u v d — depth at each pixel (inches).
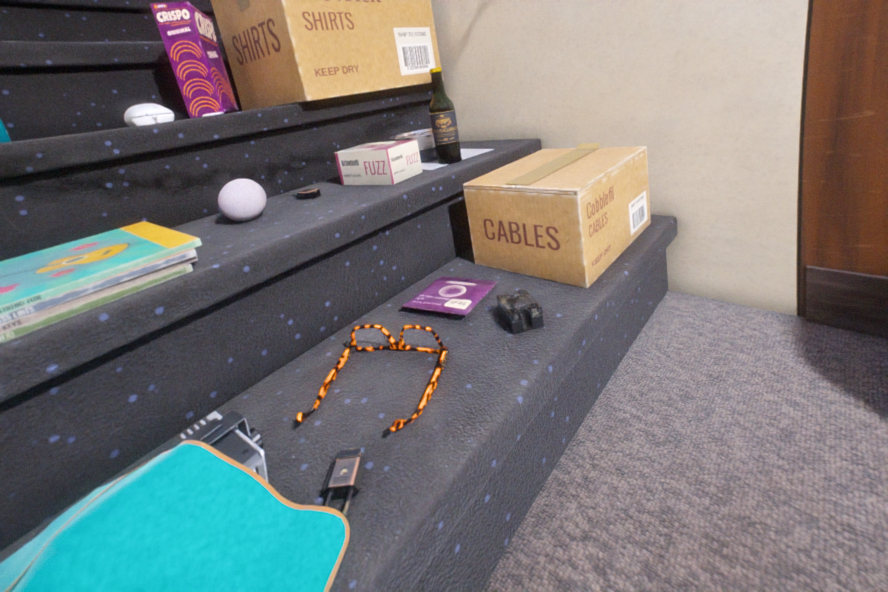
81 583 12.18
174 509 13.55
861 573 17.39
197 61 32.60
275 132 34.00
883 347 27.69
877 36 25.21
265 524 14.12
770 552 18.10
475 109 45.12
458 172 31.87
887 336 28.35
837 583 17.15
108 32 44.59
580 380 24.45
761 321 31.18
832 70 26.60
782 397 24.82
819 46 26.67
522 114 41.42
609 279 26.22
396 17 39.70
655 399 25.66
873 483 20.25
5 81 31.76
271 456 17.30
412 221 29.86
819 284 29.84
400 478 15.30
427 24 42.82
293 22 32.46
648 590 17.31
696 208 33.43
